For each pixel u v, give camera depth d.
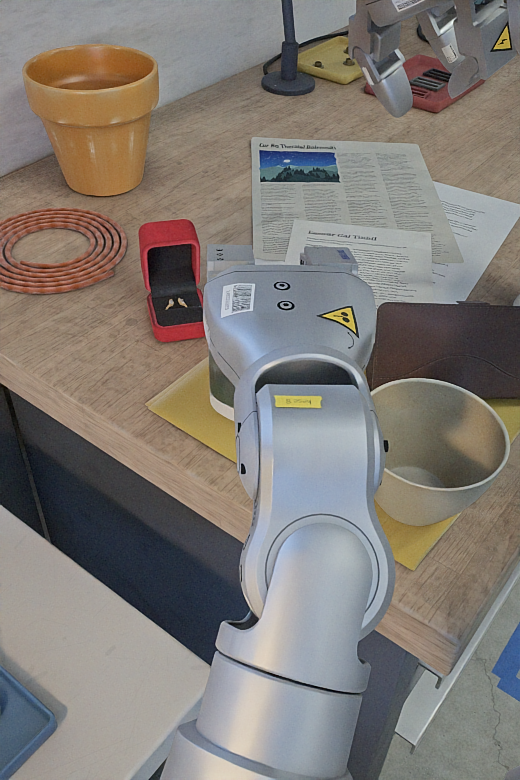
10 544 0.670
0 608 0.622
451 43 0.539
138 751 0.541
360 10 0.488
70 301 0.705
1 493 0.993
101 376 0.628
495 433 0.501
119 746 0.543
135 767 0.533
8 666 0.586
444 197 0.870
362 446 0.280
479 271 0.757
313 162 0.927
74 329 0.674
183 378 0.627
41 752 0.539
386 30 0.498
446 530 0.518
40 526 1.094
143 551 0.922
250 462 0.289
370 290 0.380
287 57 1.076
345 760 0.272
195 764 0.261
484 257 0.777
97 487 0.904
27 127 0.898
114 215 0.823
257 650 0.266
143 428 0.585
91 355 0.648
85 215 0.811
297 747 0.257
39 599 0.630
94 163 0.813
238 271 0.377
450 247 0.789
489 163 0.940
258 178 0.893
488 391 0.599
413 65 1.179
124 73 0.857
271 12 1.167
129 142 0.811
